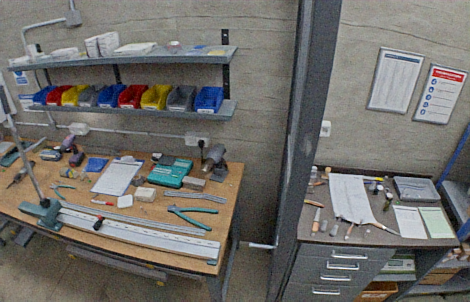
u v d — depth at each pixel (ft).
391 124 4.046
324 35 1.397
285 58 3.717
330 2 1.273
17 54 4.281
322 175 4.541
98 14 3.633
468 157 4.096
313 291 4.345
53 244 6.320
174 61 3.205
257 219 6.147
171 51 3.302
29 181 4.409
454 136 3.908
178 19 3.573
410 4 2.849
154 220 3.828
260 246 2.969
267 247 2.958
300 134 1.848
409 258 4.300
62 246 6.308
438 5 2.740
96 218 3.584
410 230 3.506
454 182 4.224
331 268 3.673
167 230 3.683
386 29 3.150
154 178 4.406
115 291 5.423
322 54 1.470
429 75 3.358
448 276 4.577
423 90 3.525
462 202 3.776
